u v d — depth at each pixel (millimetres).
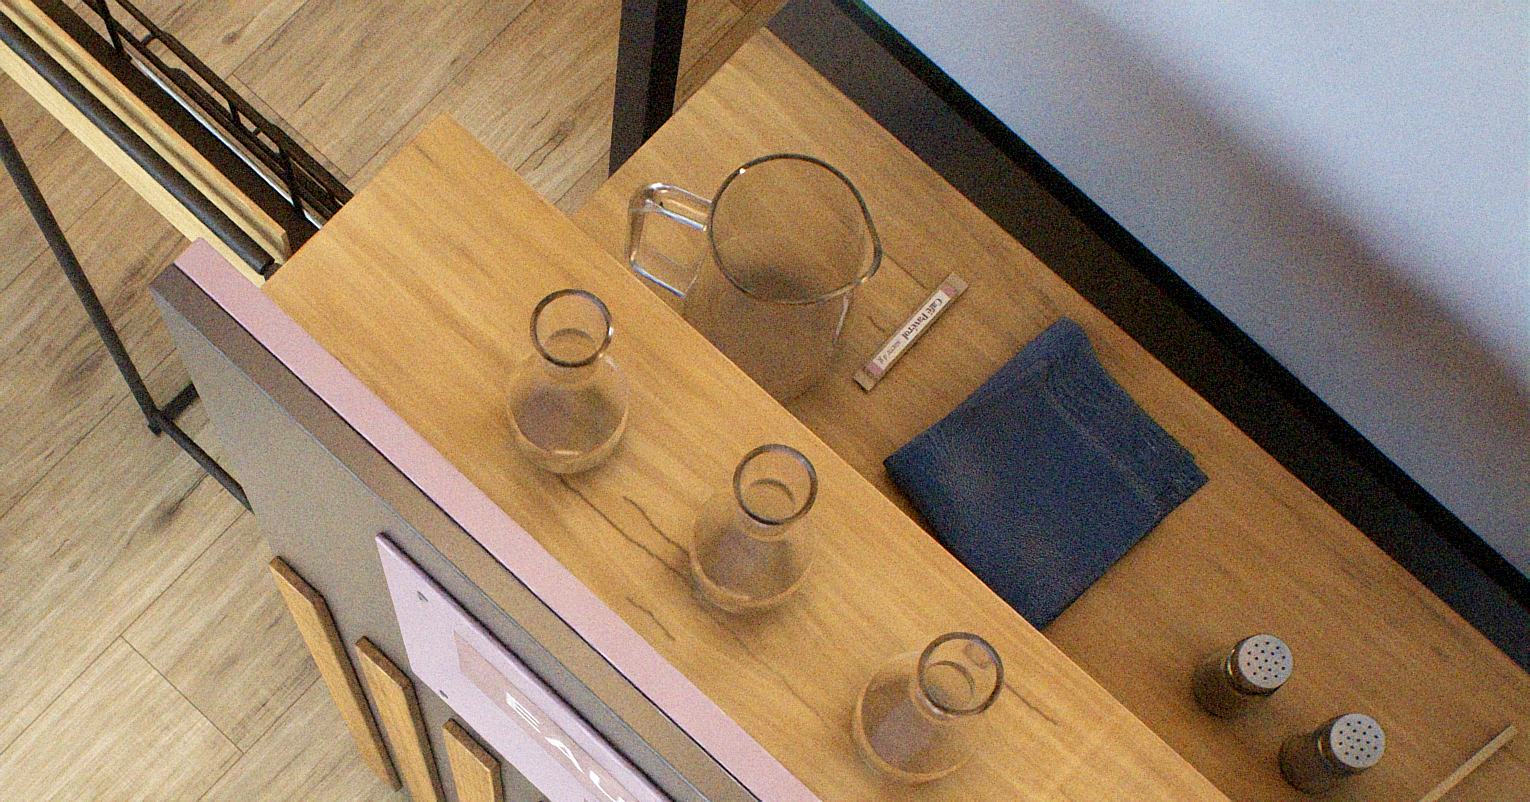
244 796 2239
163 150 1312
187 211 1401
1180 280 1434
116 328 2345
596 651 901
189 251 936
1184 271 1409
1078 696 994
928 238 1384
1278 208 1275
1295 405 1464
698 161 1395
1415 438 1351
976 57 1404
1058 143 1407
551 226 1043
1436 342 1256
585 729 954
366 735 1843
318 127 2393
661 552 1009
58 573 2289
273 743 2251
